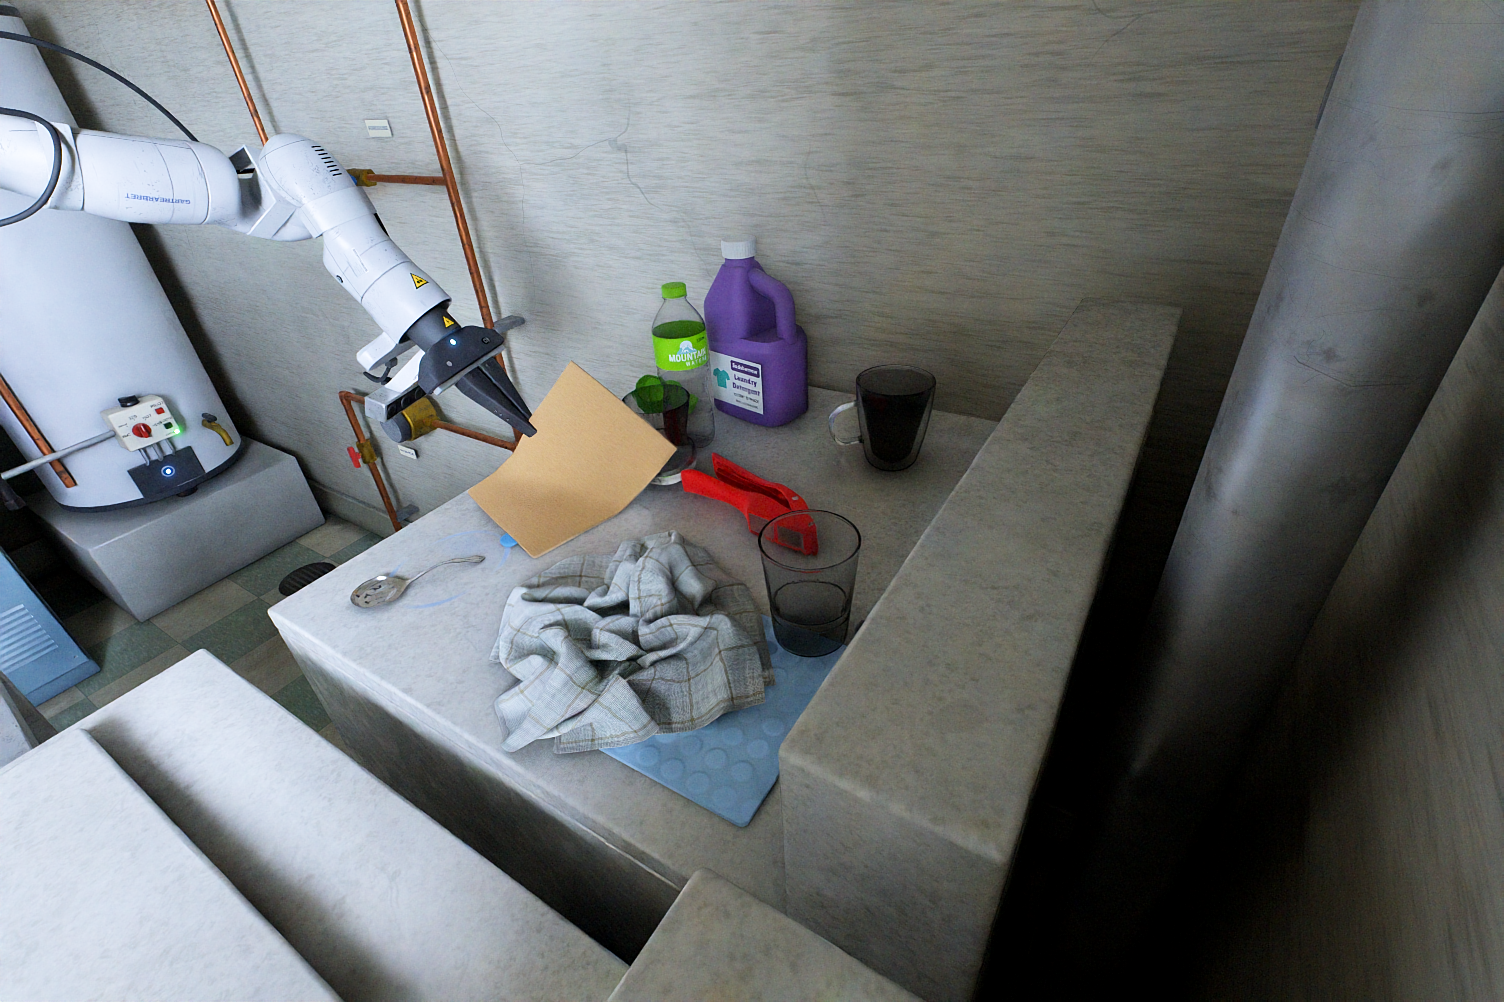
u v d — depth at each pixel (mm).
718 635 551
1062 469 475
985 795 277
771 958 233
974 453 832
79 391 1899
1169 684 383
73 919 410
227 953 389
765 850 439
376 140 1427
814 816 311
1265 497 308
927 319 982
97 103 2001
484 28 1144
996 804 273
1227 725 375
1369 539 415
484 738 526
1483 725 246
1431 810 263
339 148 1505
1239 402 314
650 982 229
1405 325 254
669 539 654
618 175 1145
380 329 1781
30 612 1769
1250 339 313
